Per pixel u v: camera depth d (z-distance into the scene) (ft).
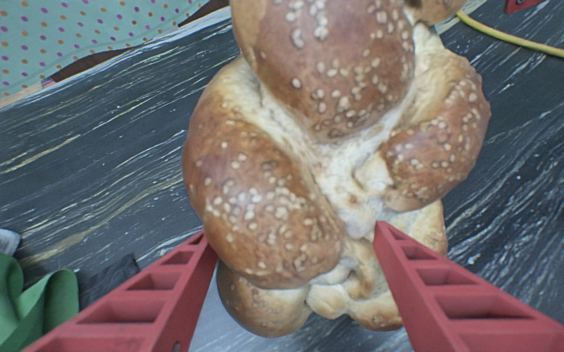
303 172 0.311
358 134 0.310
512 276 0.591
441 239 0.429
